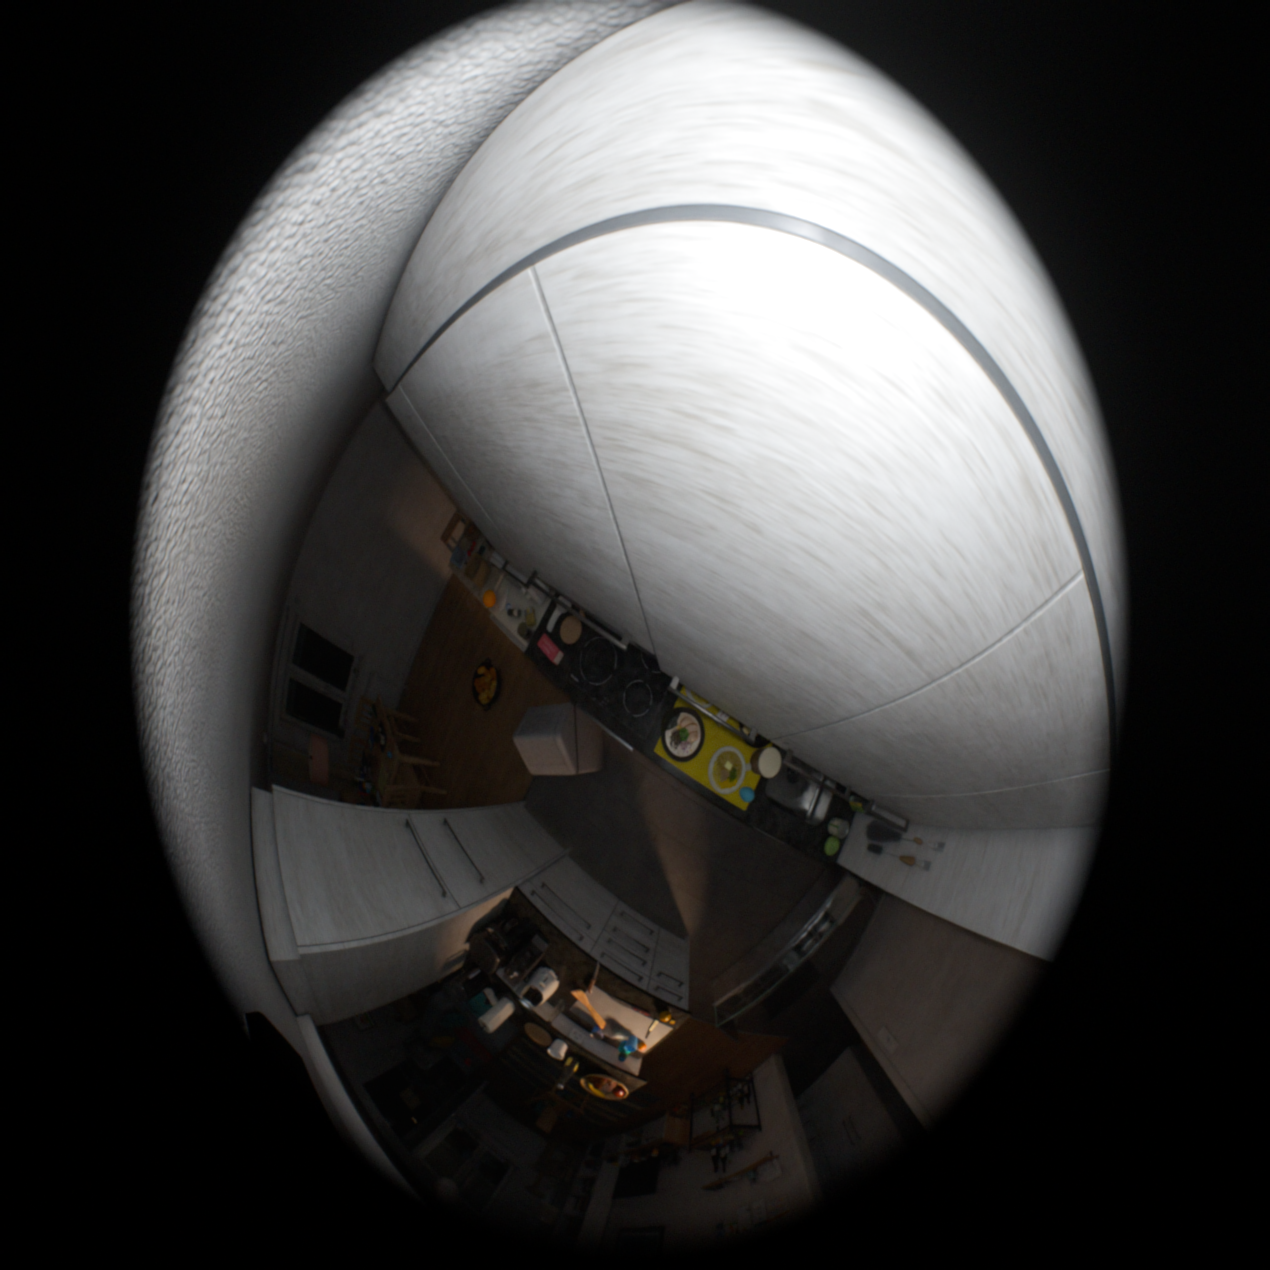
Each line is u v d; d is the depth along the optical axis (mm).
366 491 1644
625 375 148
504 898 1006
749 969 1035
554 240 81
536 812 2042
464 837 1115
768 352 86
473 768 2286
